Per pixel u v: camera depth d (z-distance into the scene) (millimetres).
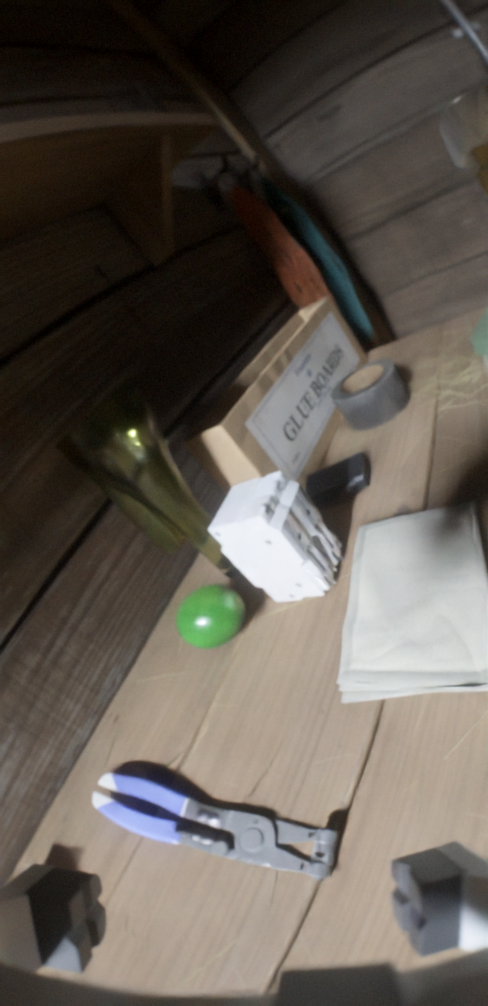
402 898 54
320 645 285
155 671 380
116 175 420
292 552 290
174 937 157
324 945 123
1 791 281
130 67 574
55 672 354
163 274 553
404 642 222
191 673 347
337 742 218
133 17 581
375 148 810
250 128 848
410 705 208
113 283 483
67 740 344
